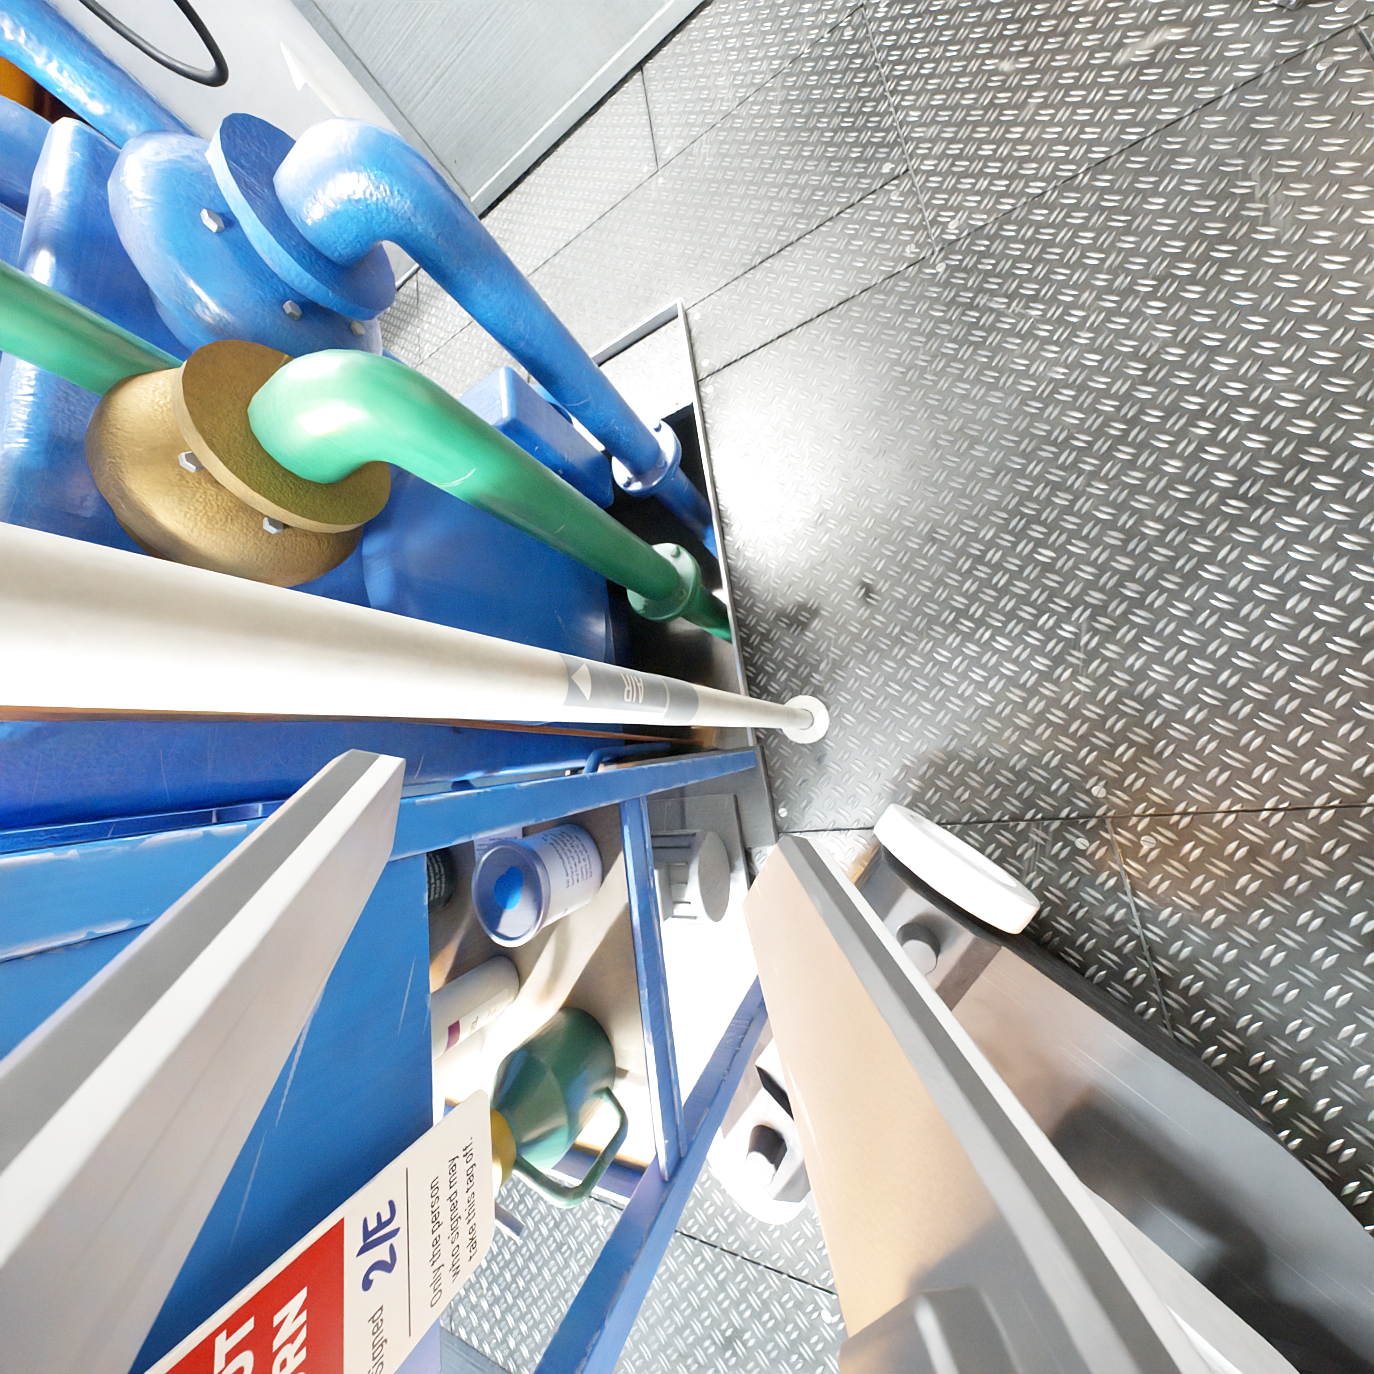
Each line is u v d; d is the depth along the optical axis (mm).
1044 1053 507
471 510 706
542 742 879
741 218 1011
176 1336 143
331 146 391
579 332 1218
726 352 993
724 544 947
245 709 112
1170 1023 579
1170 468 632
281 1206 170
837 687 811
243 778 470
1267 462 589
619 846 457
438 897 539
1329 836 533
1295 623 563
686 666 1623
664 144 1143
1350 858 524
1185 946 578
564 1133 367
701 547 1645
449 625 636
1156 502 635
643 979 404
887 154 869
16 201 523
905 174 849
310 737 532
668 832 801
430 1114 223
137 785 404
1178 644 610
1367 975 510
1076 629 662
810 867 74
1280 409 588
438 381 1511
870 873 611
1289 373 588
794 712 675
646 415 1080
